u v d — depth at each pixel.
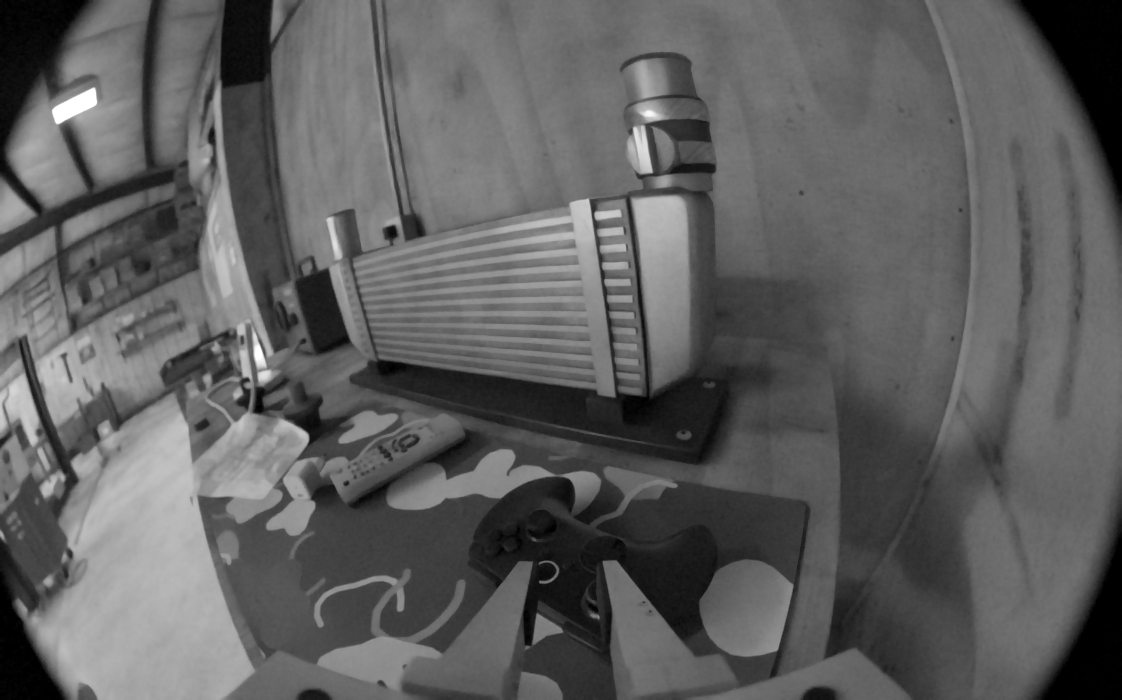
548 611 0.173
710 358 0.498
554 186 0.683
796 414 0.338
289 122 1.157
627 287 0.318
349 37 0.782
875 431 0.505
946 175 0.282
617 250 0.305
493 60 0.615
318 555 0.256
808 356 0.445
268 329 1.554
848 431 0.540
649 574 0.171
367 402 0.557
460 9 0.582
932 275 0.360
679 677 0.052
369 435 0.448
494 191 0.762
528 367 0.417
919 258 0.367
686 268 0.277
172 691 0.441
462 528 0.281
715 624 0.168
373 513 0.307
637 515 0.266
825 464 0.263
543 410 0.417
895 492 0.505
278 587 0.218
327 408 0.562
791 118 0.405
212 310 5.233
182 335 5.115
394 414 0.494
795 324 0.540
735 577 0.194
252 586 0.214
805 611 0.156
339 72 0.870
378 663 0.166
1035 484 0.128
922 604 0.312
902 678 0.250
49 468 1.802
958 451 0.350
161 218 4.189
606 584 0.102
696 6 0.383
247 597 0.202
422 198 0.887
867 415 0.508
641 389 0.350
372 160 0.940
